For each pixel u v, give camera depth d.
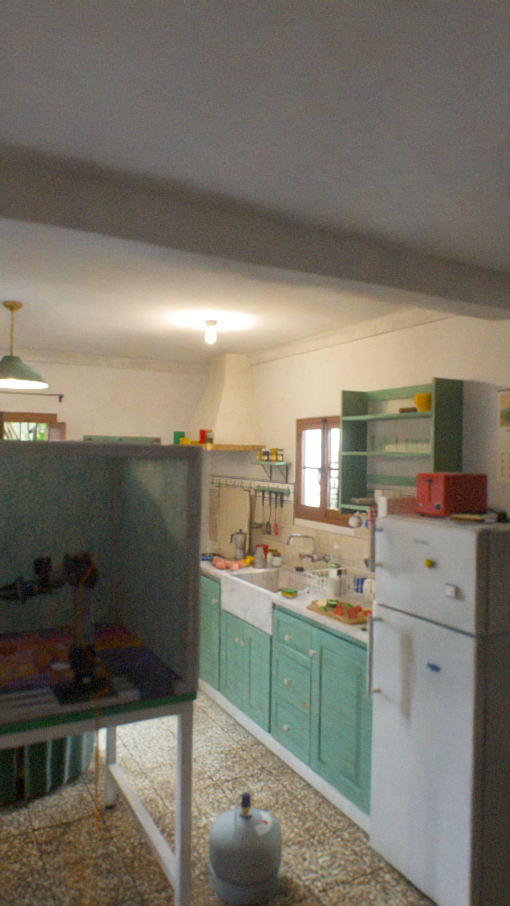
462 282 2.541
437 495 2.548
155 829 2.445
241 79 1.306
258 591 3.703
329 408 4.101
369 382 3.734
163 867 2.262
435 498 2.557
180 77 1.301
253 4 1.082
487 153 1.599
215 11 1.101
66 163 1.700
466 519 2.318
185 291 3.067
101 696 1.991
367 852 2.658
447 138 1.529
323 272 2.234
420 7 1.081
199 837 2.749
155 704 2.071
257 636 3.703
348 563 3.867
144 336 4.295
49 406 5.080
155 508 2.556
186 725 2.136
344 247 2.250
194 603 2.142
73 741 3.166
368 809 2.757
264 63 1.251
